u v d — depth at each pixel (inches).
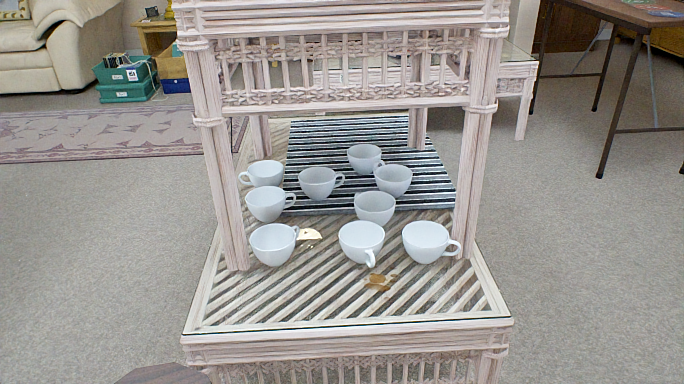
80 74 127.21
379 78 87.21
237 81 135.93
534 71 87.70
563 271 60.34
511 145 93.07
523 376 46.98
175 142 98.96
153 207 77.22
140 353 51.08
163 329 53.98
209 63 28.86
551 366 47.90
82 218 75.03
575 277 59.29
